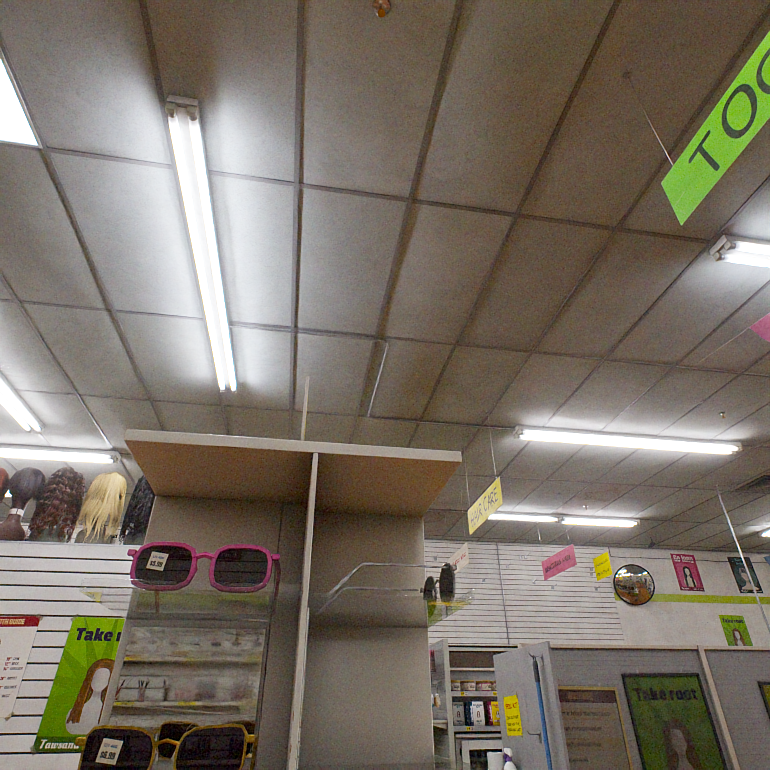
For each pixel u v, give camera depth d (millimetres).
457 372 4207
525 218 2885
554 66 2194
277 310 3542
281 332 3748
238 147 2514
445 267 3201
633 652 3229
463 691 4456
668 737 3000
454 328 3724
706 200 2784
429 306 3512
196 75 2228
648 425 4986
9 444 5268
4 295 3387
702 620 8271
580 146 2519
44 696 2609
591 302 3480
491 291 3395
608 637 7878
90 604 2860
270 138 2475
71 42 2116
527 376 4261
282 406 4649
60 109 2352
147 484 3340
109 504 3250
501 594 7966
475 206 2818
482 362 4088
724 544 8642
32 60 2176
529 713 2892
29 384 4298
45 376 4196
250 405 4627
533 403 4629
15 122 2401
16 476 3252
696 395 4513
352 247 3061
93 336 3757
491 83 2248
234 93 2293
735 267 3222
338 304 3493
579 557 8507
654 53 2164
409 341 3853
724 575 8760
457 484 6258
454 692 4443
